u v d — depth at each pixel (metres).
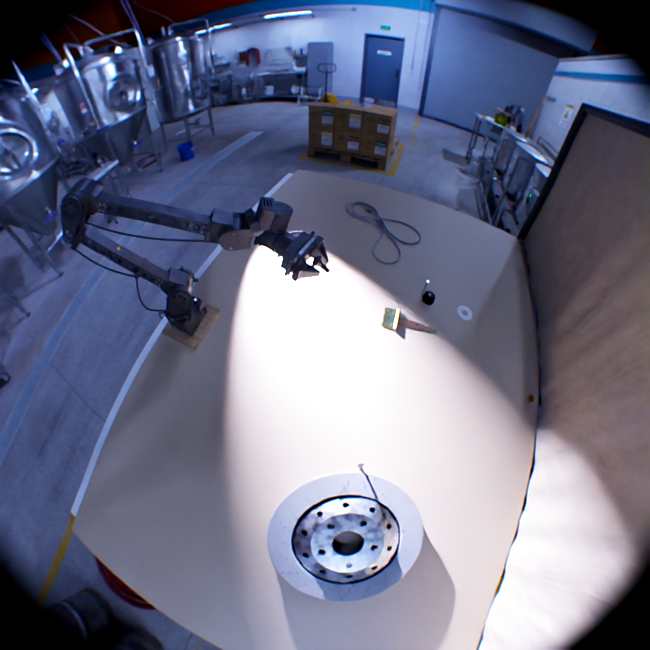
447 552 0.457
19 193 1.123
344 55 4.084
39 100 2.573
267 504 0.547
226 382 0.714
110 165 1.910
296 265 0.623
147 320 1.722
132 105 1.871
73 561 0.702
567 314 0.637
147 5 2.854
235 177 2.769
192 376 0.718
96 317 1.724
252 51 4.275
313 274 0.605
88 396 1.365
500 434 0.632
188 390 0.695
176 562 0.416
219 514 0.519
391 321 0.828
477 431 0.643
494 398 0.693
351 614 0.369
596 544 0.215
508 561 0.402
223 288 0.886
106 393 1.399
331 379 0.730
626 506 0.201
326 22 3.339
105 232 2.359
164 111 2.713
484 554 0.435
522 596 0.287
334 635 0.330
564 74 1.286
